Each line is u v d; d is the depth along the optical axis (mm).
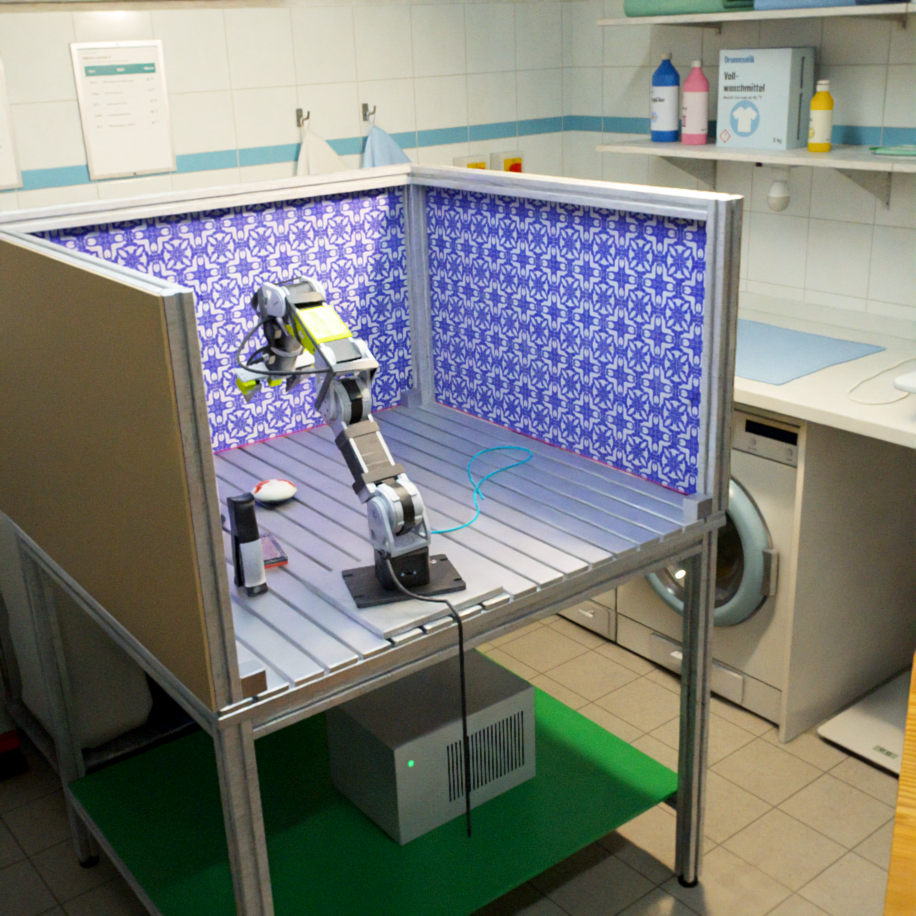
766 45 3133
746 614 2891
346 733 2301
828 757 2826
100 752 2777
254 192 2393
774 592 2821
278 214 2474
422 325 2737
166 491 1481
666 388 2176
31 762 2938
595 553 1971
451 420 2691
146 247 2314
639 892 2410
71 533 1893
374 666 1700
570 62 3712
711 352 2022
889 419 2412
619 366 2265
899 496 2936
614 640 3371
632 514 2123
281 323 1930
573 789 2372
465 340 2659
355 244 2611
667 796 2345
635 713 3041
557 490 2249
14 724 3076
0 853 2608
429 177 2567
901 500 2947
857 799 2670
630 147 3213
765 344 2999
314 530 2111
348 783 2352
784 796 2691
